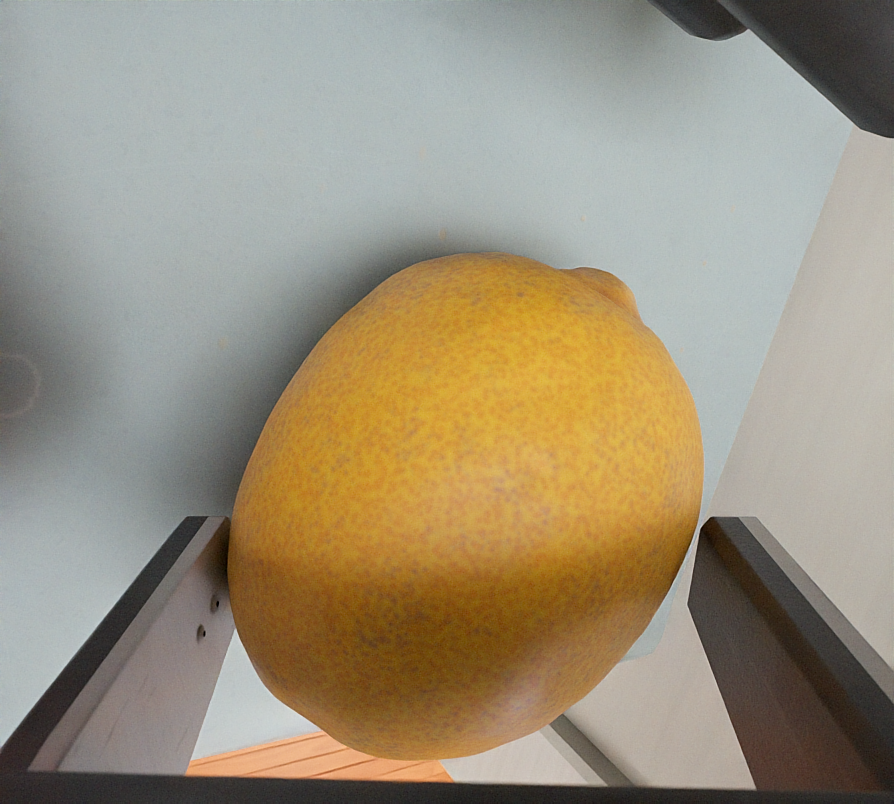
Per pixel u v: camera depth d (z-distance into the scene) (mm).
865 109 87
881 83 80
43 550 120
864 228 223
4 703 125
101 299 112
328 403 95
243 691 154
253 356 129
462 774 337
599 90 152
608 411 89
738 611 97
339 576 87
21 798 52
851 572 218
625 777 279
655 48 157
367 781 53
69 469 118
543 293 97
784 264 214
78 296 110
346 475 88
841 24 71
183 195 113
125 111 105
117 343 115
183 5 104
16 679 125
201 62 108
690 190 179
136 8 101
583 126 153
